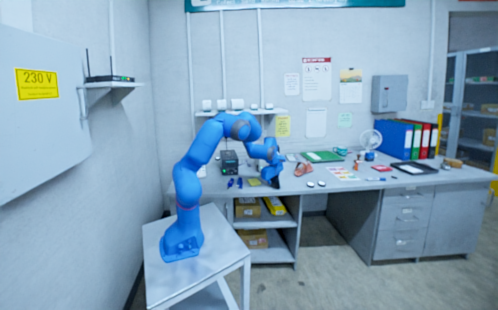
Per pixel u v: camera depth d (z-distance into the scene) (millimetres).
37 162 408
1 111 334
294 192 967
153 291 510
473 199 916
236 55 1471
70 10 626
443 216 943
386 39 1352
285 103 1482
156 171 1546
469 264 951
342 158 1283
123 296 855
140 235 1127
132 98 1161
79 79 572
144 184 1268
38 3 496
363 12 1345
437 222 950
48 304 464
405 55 1352
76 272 581
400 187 945
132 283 960
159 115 1576
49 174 439
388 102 1327
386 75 1305
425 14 1300
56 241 518
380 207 979
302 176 1114
